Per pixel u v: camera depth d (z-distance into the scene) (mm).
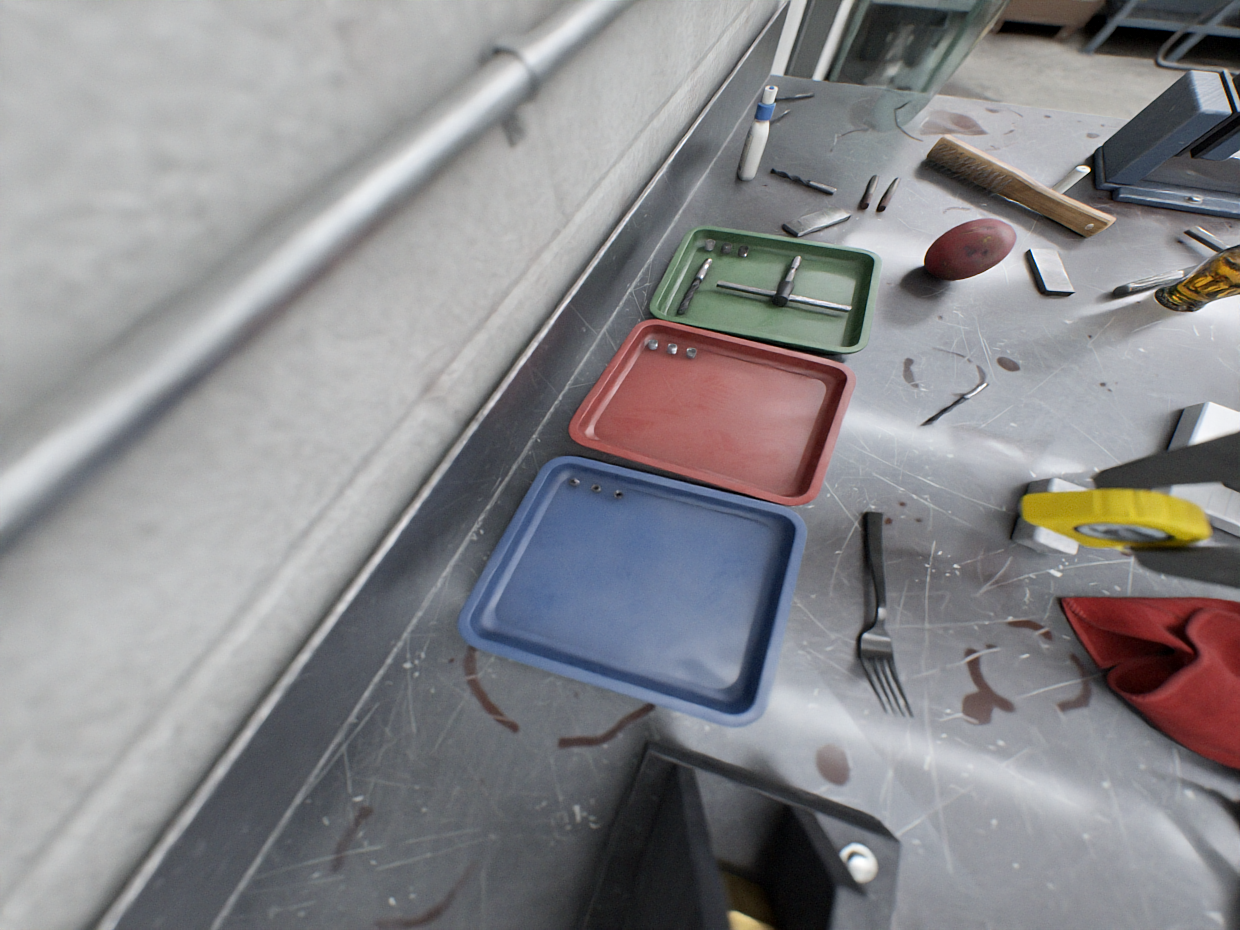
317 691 214
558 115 216
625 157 318
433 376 214
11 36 69
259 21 96
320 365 150
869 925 207
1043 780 244
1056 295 420
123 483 111
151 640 136
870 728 256
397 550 227
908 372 378
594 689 267
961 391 369
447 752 253
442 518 260
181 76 89
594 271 317
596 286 335
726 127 519
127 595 123
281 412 144
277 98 105
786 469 332
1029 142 545
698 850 170
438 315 197
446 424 245
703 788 233
